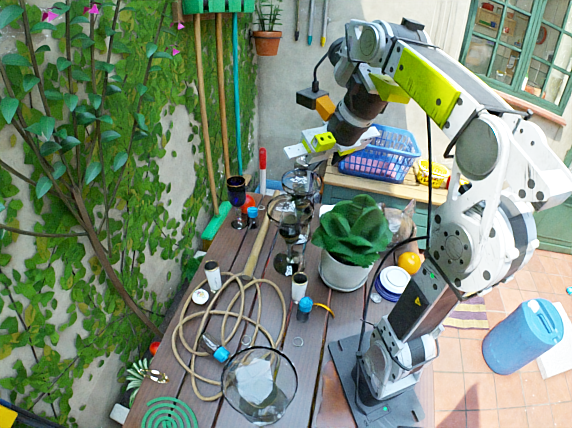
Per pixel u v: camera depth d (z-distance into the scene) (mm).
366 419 377
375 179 1451
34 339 392
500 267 165
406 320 280
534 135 160
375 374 357
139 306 804
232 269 633
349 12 1210
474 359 1087
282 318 542
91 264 577
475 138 161
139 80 617
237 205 683
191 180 1052
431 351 316
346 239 482
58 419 420
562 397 813
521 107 1234
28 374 364
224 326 512
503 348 956
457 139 179
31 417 301
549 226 1542
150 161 766
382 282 587
